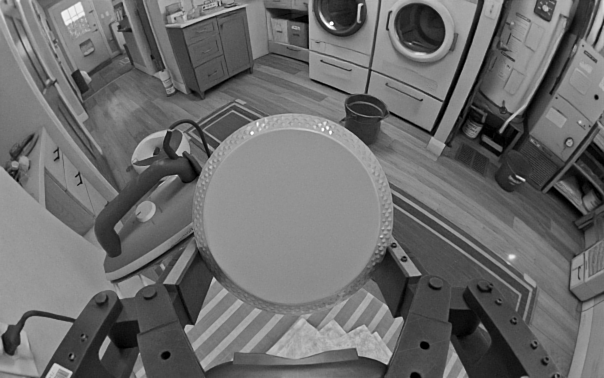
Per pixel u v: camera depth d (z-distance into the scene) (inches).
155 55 106.86
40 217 13.16
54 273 11.18
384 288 3.68
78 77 110.42
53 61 61.24
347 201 3.28
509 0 27.68
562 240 46.62
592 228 42.27
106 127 85.89
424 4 43.20
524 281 41.91
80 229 33.55
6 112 19.50
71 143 37.29
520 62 41.61
